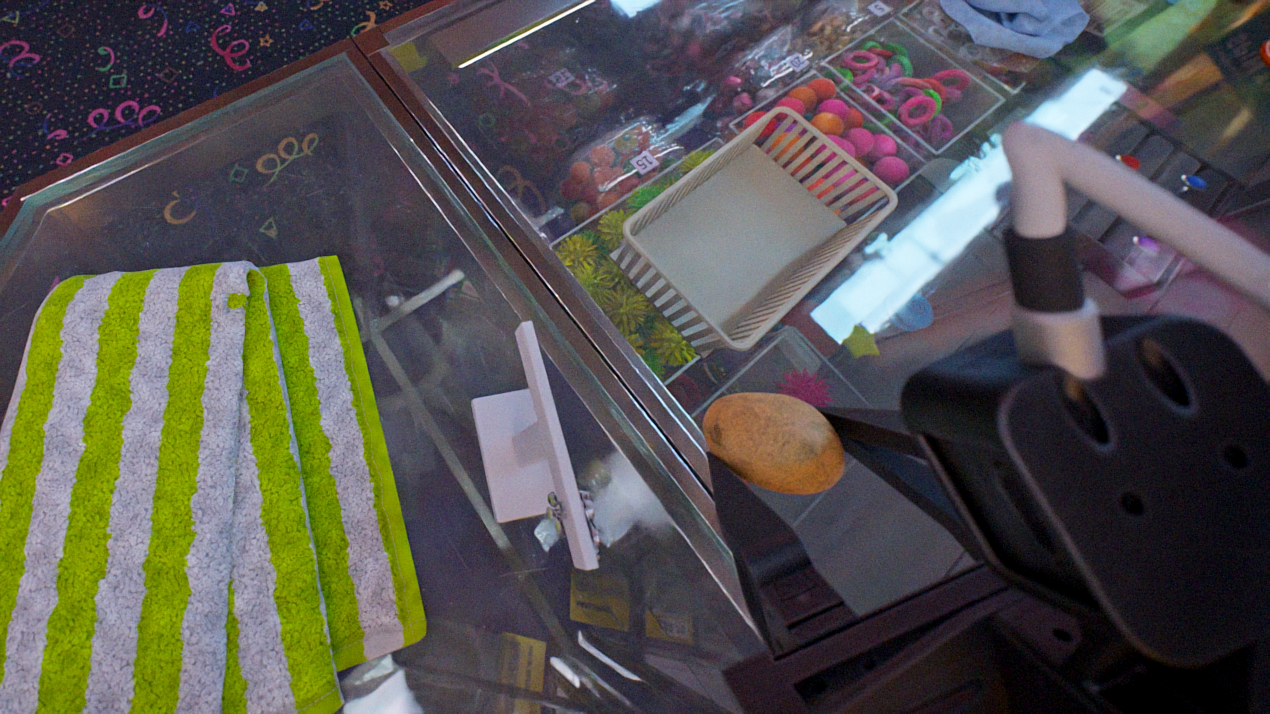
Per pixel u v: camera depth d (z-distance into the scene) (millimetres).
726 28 1869
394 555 286
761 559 179
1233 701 101
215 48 1719
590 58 1773
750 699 153
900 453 224
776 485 229
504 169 1553
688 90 1727
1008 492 107
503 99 1675
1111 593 93
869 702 137
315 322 338
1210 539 94
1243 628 91
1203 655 91
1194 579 93
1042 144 94
